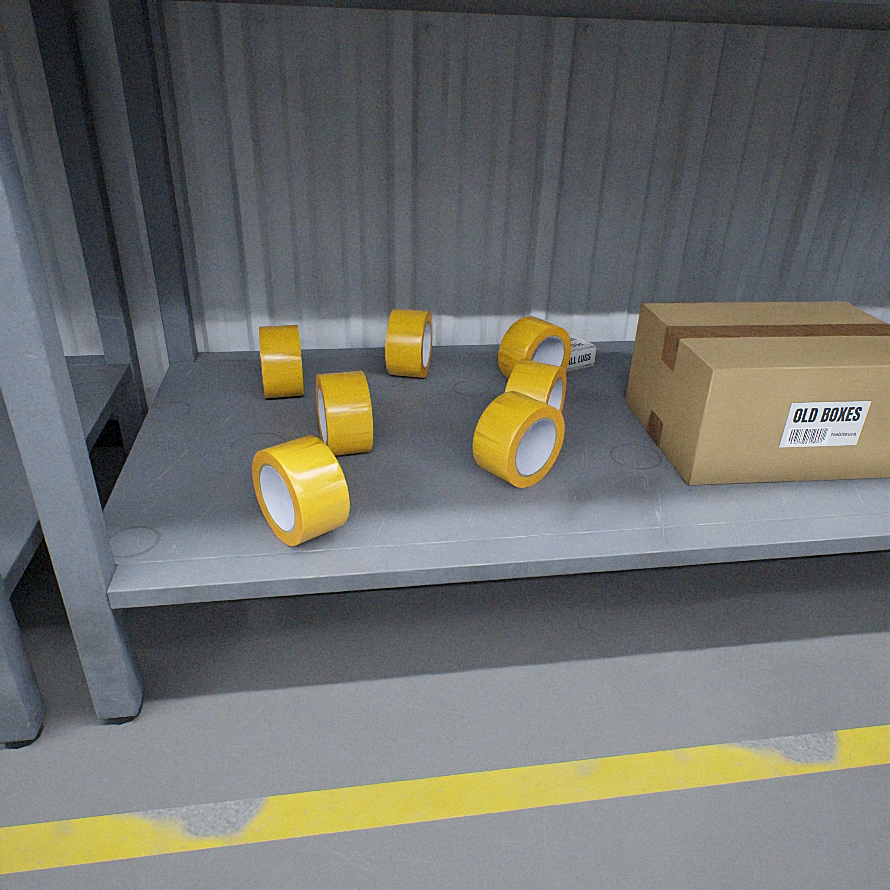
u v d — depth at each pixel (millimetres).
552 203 1320
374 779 800
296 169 1239
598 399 1209
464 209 1321
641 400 1128
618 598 1077
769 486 983
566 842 744
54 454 675
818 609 1069
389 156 1251
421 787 793
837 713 901
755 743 857
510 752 836
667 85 1271
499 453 910
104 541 760
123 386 1234
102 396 1160
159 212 1170
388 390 1214
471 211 1325
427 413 1143
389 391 1211
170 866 710
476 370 1300
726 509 930
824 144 1344
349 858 722
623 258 1407
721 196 1377
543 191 1307
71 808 759
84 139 1104
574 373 1302
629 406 1179
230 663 942
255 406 1146
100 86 1143
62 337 1316
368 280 1358
